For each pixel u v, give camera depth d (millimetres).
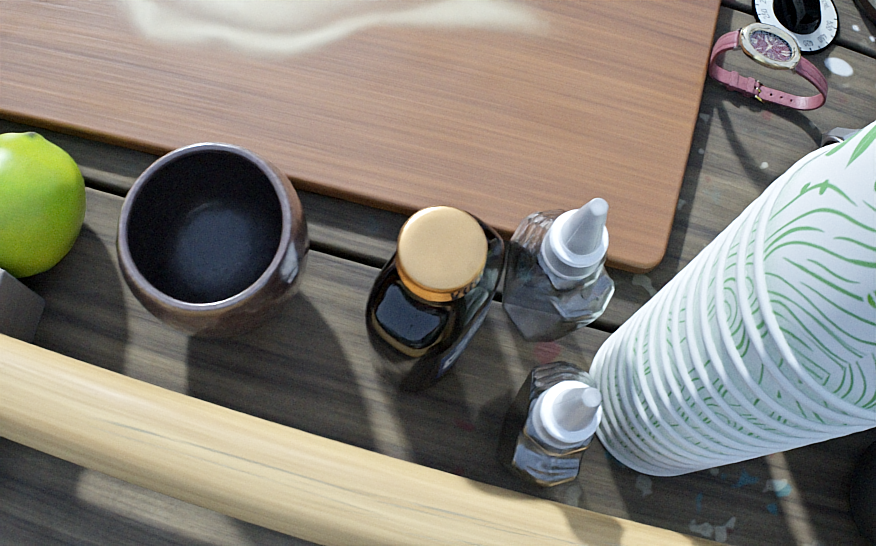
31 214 417
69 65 485
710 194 487
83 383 364
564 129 480
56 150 439
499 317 468
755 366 259
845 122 501
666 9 500
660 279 474
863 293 196
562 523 354
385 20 494
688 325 299
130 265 387
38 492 440
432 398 457
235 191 448
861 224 192
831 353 218
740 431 306
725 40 466
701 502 445
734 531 441
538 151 476
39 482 441
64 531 435
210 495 356
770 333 235
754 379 263
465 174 472
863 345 205
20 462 444
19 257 426
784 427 274
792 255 223
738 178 490
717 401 293
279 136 476
